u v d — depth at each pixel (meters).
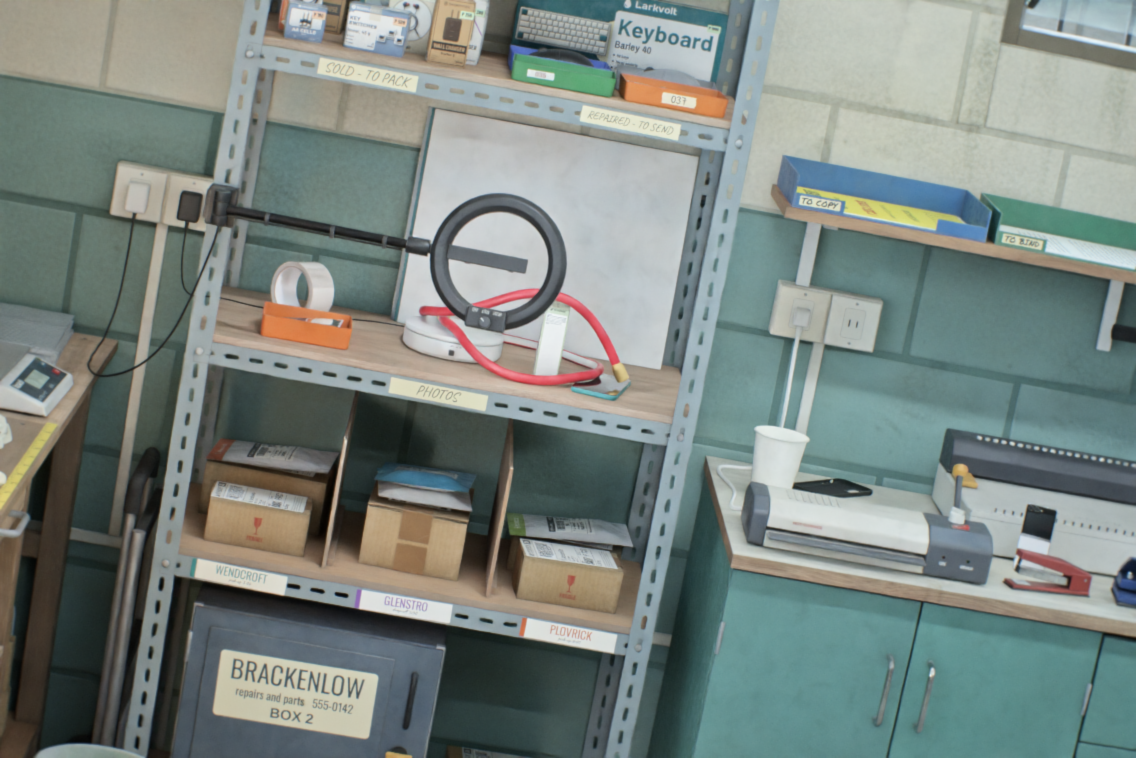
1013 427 4.888
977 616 4.315
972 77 4.767
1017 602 4.295
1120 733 4.357
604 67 4.596
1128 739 4.359
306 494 4.673
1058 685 4.339
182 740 4.570
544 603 4.556
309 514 4.542
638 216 4.775
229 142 4.351
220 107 4.759
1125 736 4.358
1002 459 4.751
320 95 4.758
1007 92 4.773
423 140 4.763
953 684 4.336
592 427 4.448
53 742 4.977
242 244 4.791
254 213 4.324
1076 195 4.811
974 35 4.755
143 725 4.534
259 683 4.549
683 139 4.360
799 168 4.766
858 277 4.833
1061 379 4.873
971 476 4.720
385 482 4.653
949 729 4.350
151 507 4.682
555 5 4.629
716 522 4.586
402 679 4.554
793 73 4.763
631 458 4.890
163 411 4.861
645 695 4.974
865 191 4.777
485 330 4.635
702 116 4.358
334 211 4.798
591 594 4.559
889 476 4.904
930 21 4.749
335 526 4.722
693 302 4.818
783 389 4.871
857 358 4.861
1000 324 4.852
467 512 4.617
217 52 4.741
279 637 4.537
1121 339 4.786
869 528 4.331
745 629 4.313
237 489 4.603
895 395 4.875
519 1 4.629
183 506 4.463
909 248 4.824
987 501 4.606
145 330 4.823
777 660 4.324
